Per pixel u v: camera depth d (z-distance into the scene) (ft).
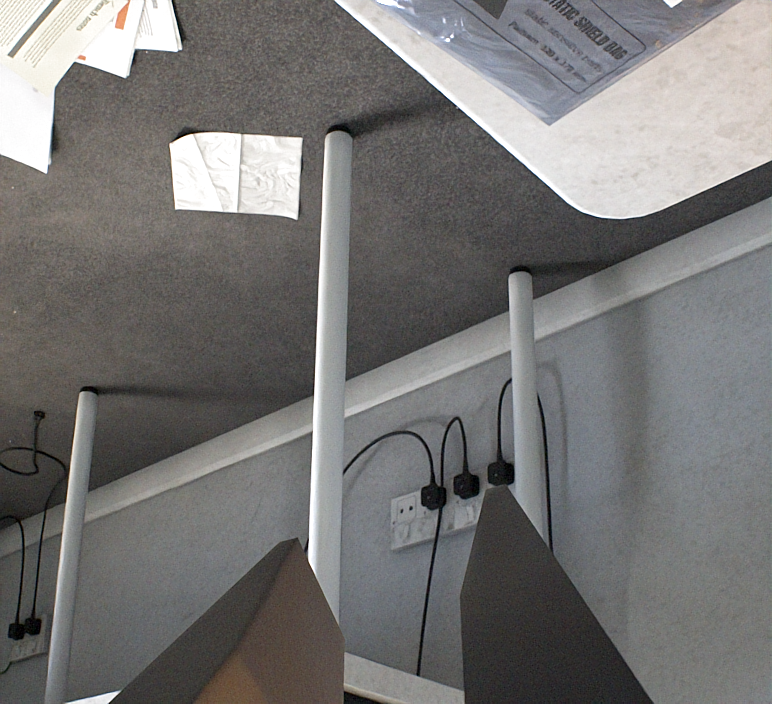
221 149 5.855
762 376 5.850
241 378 7.874
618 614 5.965
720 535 5.722
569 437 6.549
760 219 6.108
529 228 6.397
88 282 6.909
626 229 6.385
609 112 1.675
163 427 8.520
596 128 1.705
